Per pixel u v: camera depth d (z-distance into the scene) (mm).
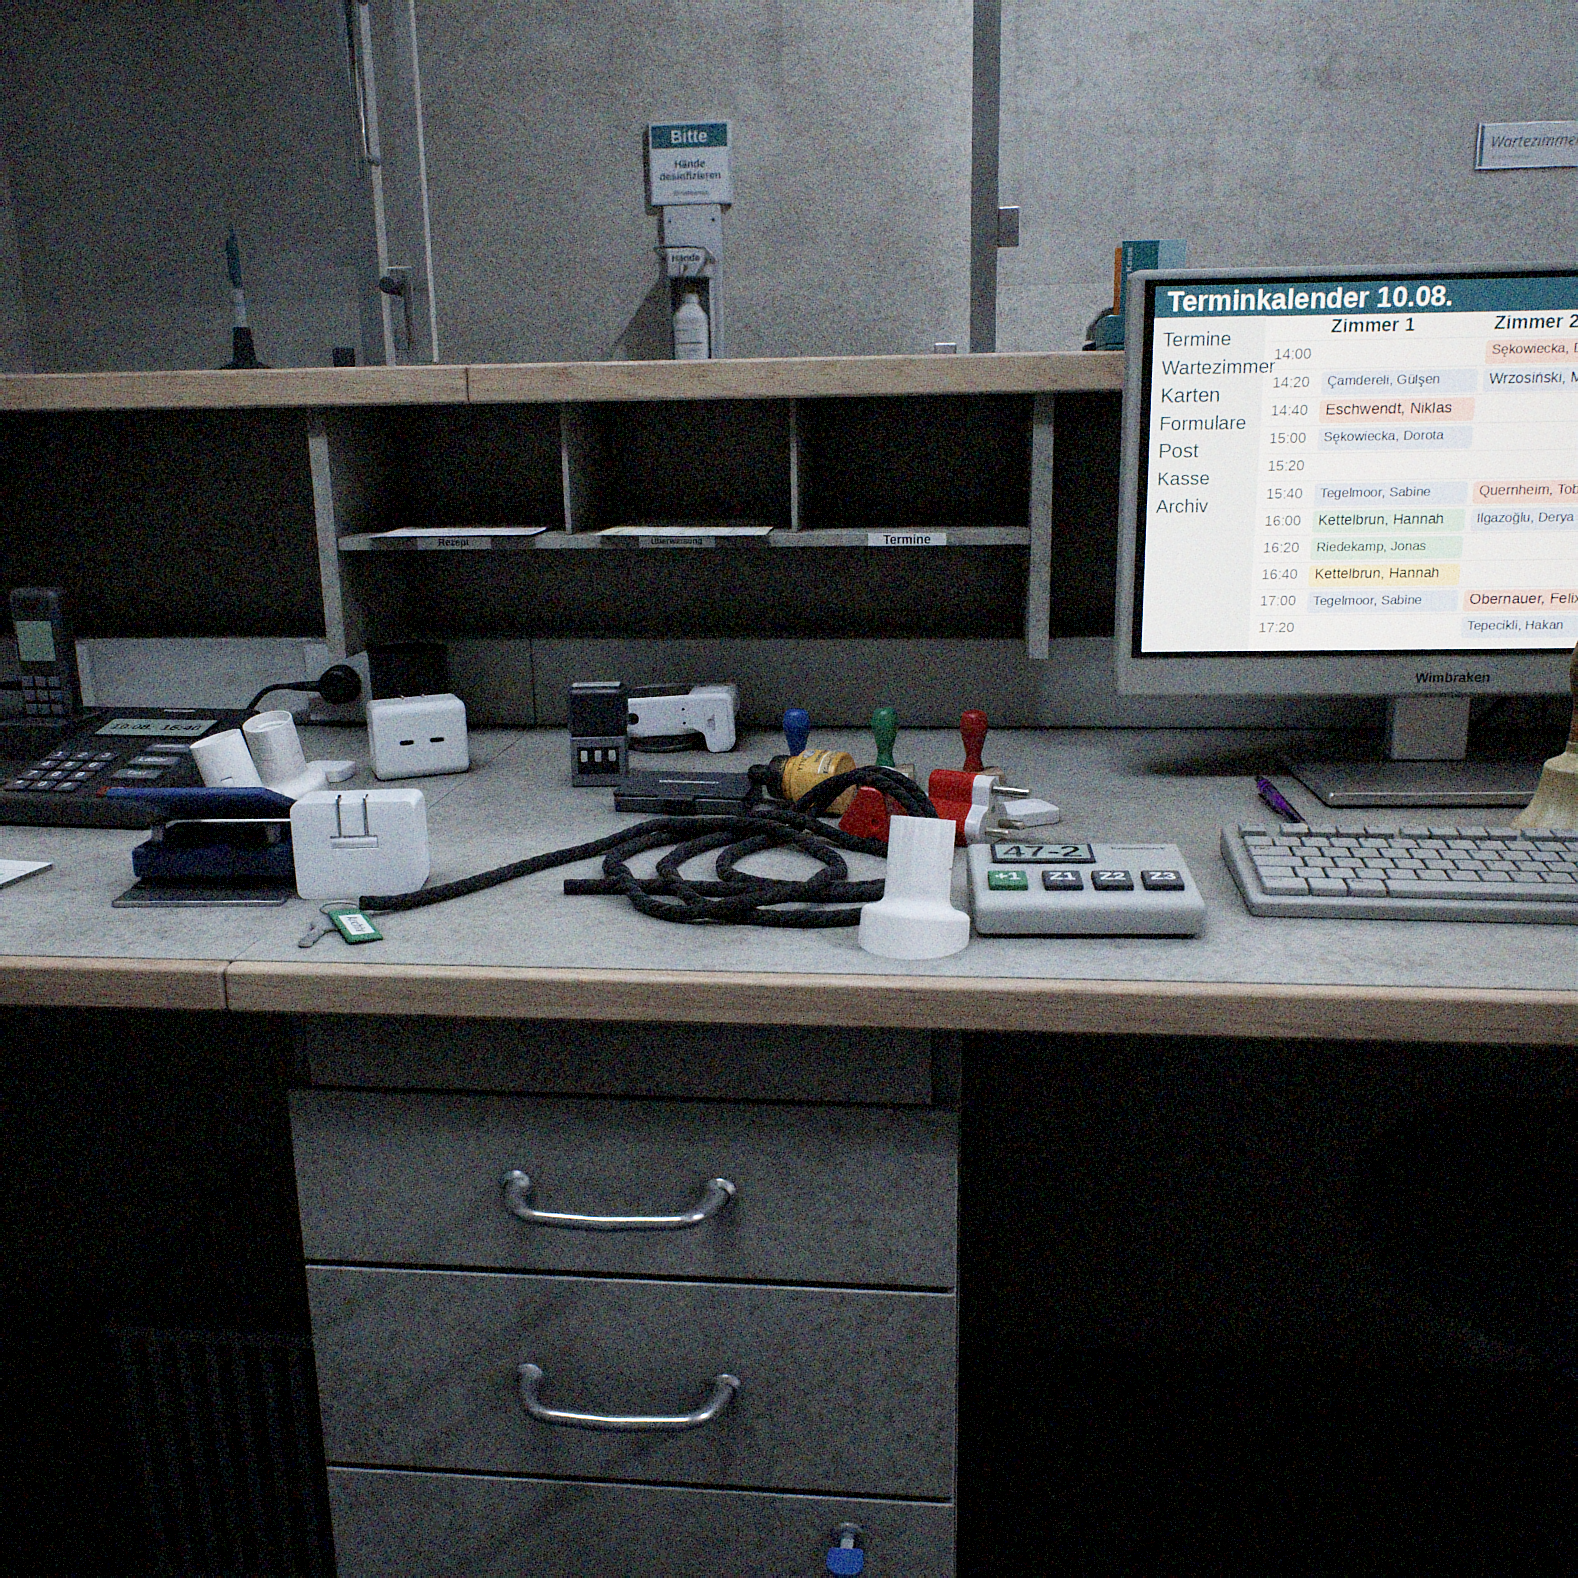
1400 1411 1645
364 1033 940
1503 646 1250
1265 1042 1650
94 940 967
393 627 1580
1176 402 1218
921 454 1540
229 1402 1515
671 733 1456
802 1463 978
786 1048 912
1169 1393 1682
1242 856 1041
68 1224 1871
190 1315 1440
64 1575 1447
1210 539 1242
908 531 1388
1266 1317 1728
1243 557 1244
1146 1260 1727
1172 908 929
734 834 1150
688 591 1599
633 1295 962
